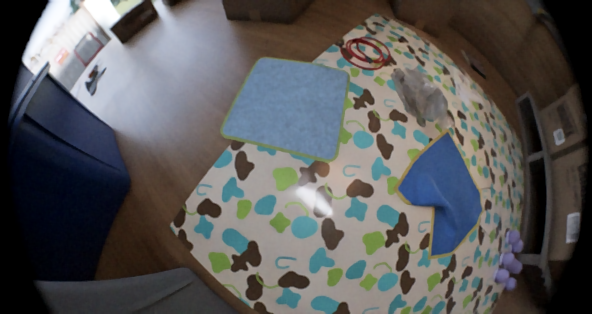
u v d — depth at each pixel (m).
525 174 0.272
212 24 0.455
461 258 0.219
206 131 0.312
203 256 0.237
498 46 0.370
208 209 0.263
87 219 0.157
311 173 0.284
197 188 0.274
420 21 0.443
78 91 0.452
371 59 0.351
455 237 0.220
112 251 0.217
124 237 0.234
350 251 0.243
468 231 0.234
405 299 0.206
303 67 0.357
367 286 0.222
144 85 0.371
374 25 0.443
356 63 0.368
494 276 0.177
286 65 0.362
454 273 0.210
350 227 0.256
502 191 0.259
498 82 0.434
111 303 0.053
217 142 0.304
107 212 0.215
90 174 0.153
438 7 0.340
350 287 0.223
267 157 0.292
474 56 0.476
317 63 0.364
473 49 0.507
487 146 0.304
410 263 0.230
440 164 0.286
